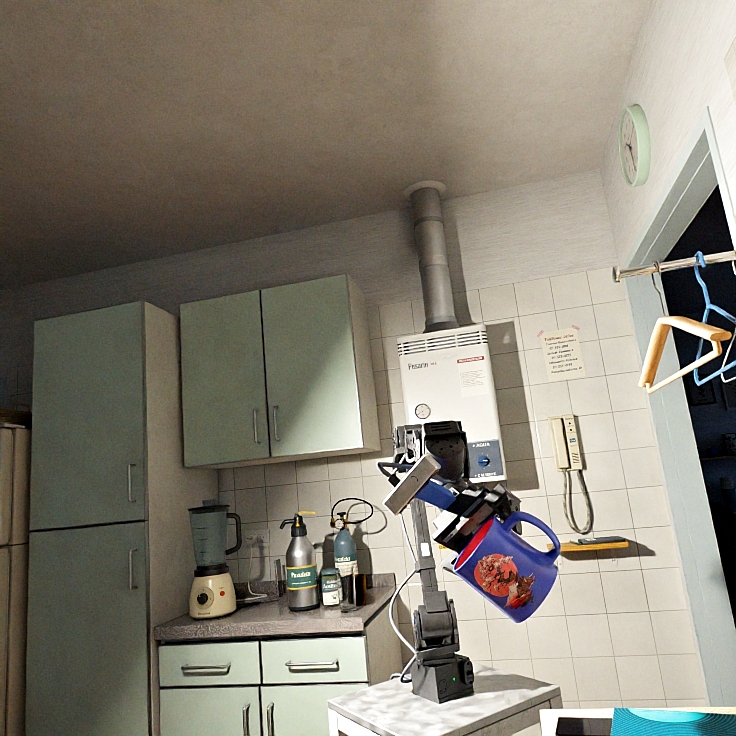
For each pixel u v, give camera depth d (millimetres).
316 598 2059
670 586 2153
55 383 2281
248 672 1924
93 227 2575
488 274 2529
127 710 1973
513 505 792
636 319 2277
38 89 1722
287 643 1910
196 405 2376
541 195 2536
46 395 2281
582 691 2160
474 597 2307
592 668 2166
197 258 2896
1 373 3057
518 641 2241
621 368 2330
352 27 1608
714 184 1631
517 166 2417
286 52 1675
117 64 1657
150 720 1959
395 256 2647
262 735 1884
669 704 2088
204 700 1942
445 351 2284
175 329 2464
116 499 2127
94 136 1960
